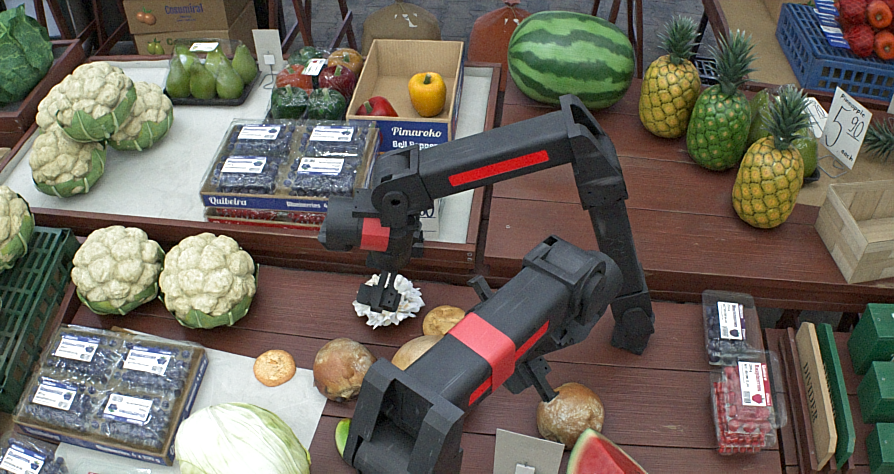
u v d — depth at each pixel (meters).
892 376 1.014
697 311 1.185
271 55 1.587
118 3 3.288
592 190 0.873
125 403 1.000
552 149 0.850
